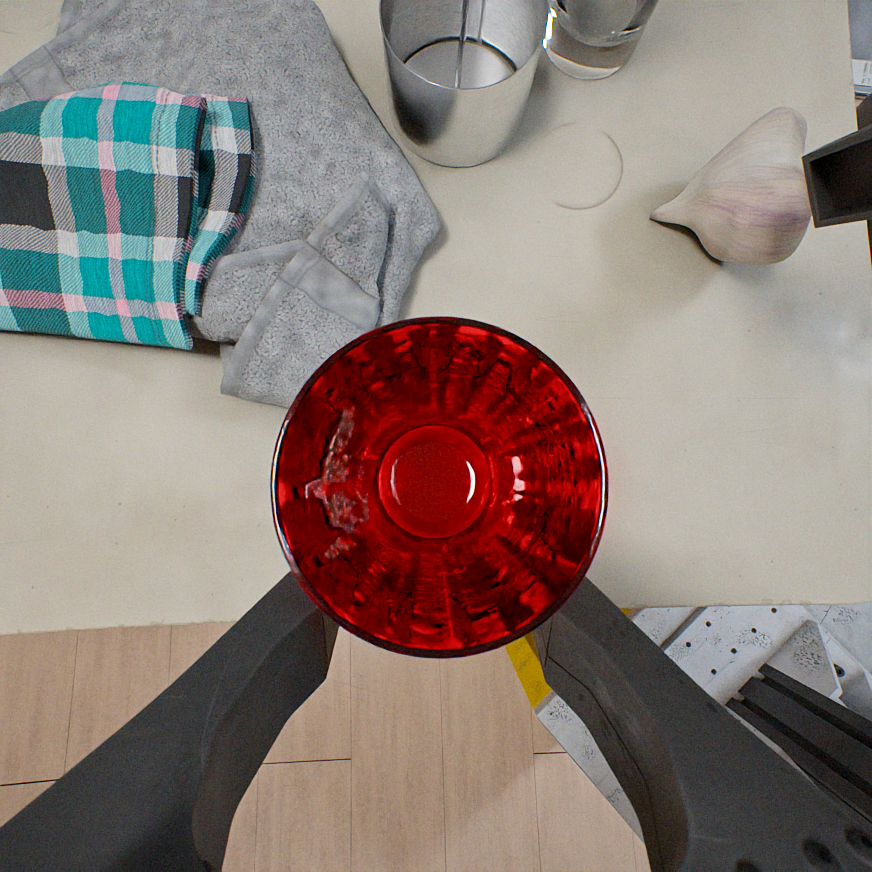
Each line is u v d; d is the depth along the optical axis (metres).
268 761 0.890
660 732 0.084
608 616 0.110
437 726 0.901
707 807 0.073
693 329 0.249
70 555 0.232
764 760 0.080
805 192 0.200
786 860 0.068
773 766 0.079
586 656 0.105
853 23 1.062
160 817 0.070
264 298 0.217
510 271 0.251
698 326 0.249
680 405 0.244
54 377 0.242
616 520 0.237
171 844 0.067
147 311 0.213
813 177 0.159
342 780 0.888
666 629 0.470
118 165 0.203
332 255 0.211
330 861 0.873
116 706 0.898
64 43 0.252
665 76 0.265
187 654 0.910
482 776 0.892
